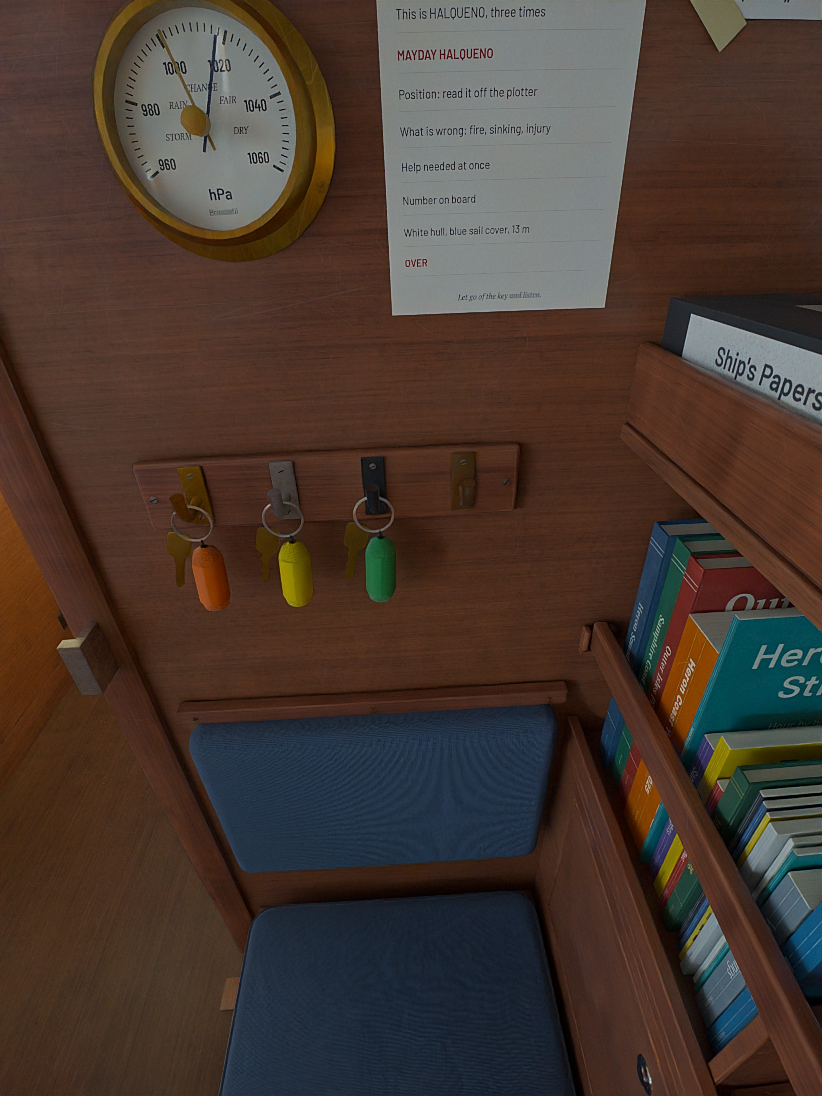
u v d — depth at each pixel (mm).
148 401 380
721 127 307
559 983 669
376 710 544
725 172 320
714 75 294
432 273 344
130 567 456
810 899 273
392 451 400
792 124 307
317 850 633
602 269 347
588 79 293
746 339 276
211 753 527
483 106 297
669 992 371
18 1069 934
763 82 296
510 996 647
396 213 324
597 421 405
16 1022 994
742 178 322
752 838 316
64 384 370
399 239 332
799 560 228
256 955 693
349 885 778
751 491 258
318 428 397
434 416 397
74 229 320
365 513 423
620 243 339
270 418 391
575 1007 600
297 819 595
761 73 294
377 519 442
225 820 591
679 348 341
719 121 306
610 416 403
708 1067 337
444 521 446
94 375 368
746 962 286
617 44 285
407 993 648
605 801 498
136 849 1285
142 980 1053
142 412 384
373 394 385
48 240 323
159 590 471
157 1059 947
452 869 766
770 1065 311
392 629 509
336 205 321
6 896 1194
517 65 288
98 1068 936
